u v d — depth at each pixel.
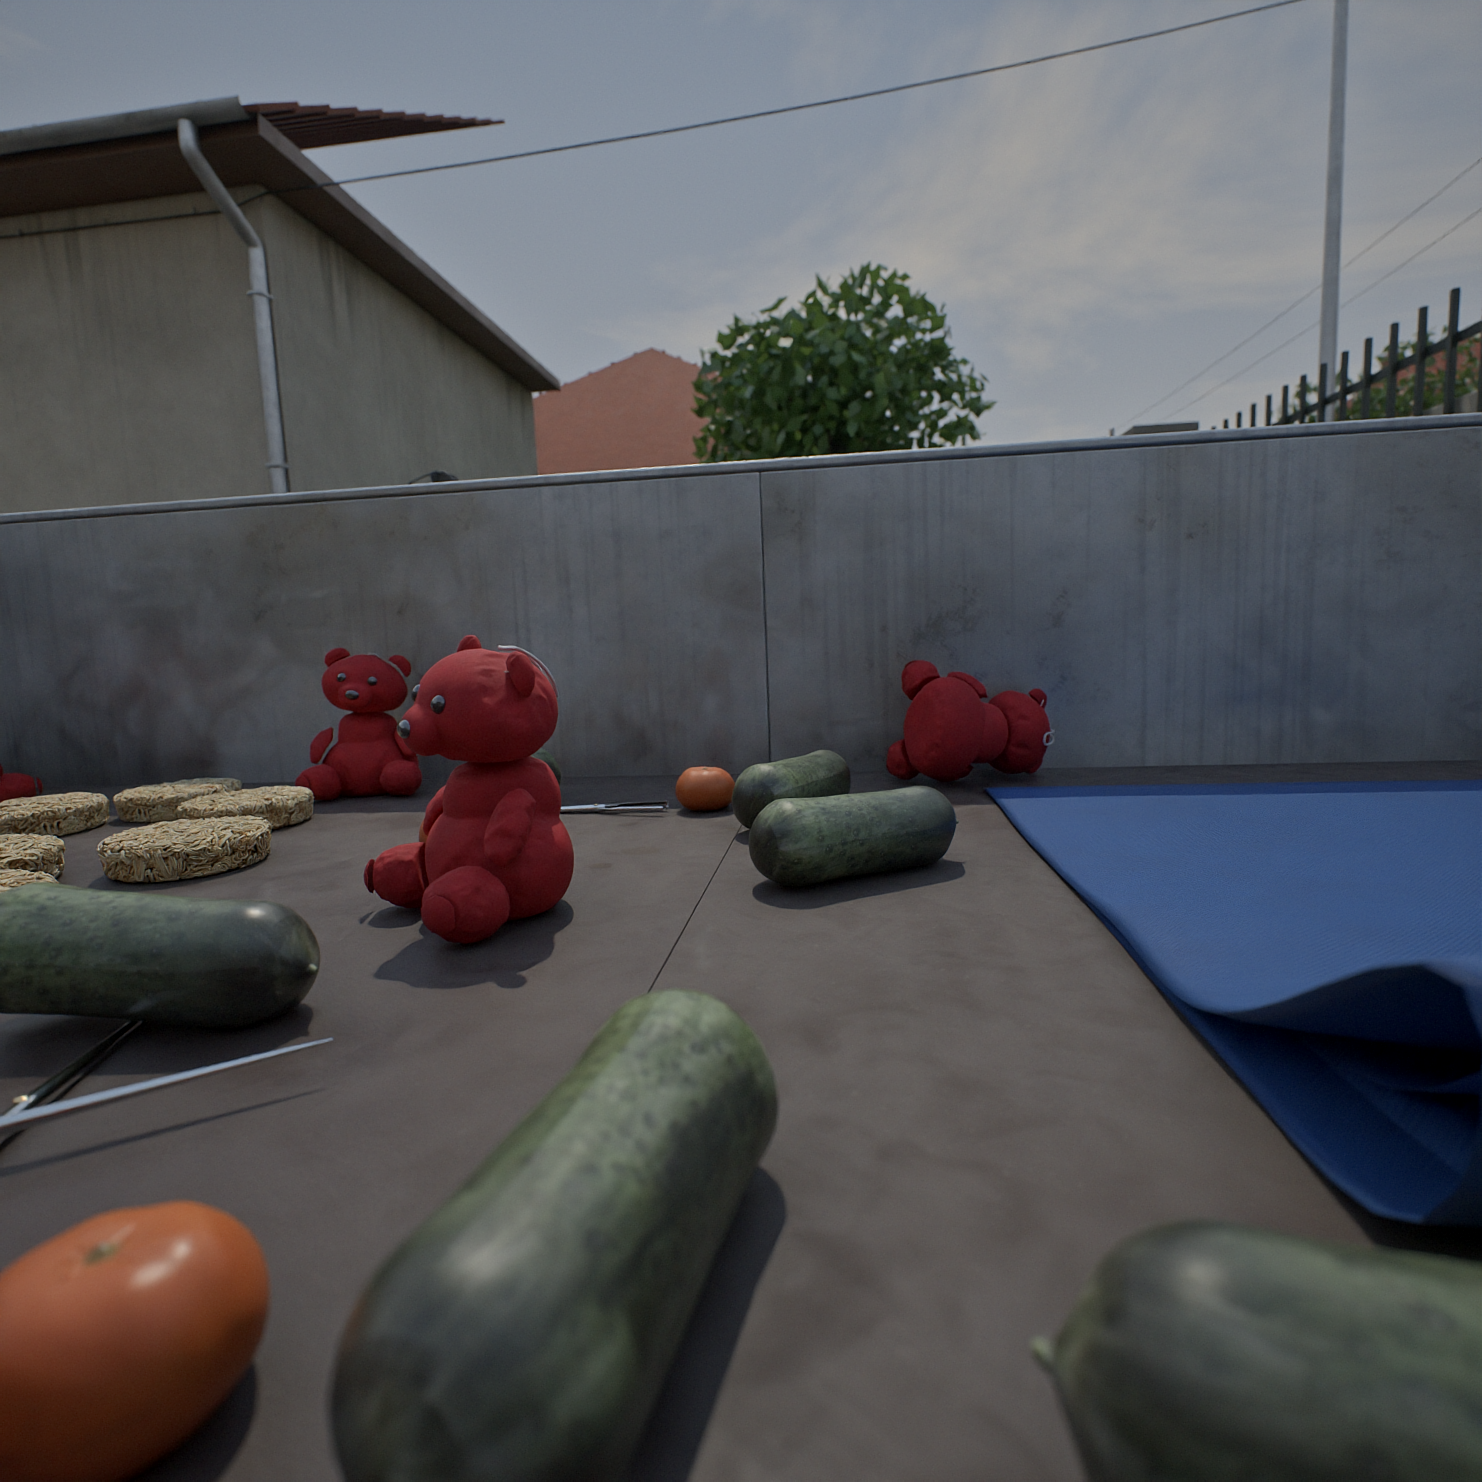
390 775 0.863
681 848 0.615
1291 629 0.854
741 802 0.634
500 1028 0.335
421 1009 0.355
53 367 4.786
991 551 0.882
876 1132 0.255
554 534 0.939
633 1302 0.148
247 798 0.748
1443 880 0.461
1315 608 0.848
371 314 5.548
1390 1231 0.204
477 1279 0.135
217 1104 0.285
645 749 0.958
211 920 0.333
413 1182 0.239
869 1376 0.171
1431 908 0.412
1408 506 0.825
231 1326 0.162
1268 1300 0.124
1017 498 0.871
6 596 1.039
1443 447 0.814
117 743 1.045
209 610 1.006
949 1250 0.205
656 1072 0.199
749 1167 0.208
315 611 0.988
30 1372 0.144
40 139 4.104
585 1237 0.150
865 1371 0.172
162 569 1.007
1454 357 2.211
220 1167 0.250
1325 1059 0.277
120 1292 0.153
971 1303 0.188
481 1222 0.146
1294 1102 0.255
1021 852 0.566
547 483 0.932
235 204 4.301
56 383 4.796
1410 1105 0.249
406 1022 0.343
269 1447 0.160
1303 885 0.458
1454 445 0.813
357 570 0.975
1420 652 0.841
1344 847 0.533
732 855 0.589
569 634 0.952
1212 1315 0.123
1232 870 0.493
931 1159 0.240
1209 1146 0.241
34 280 4.733
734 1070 0.216
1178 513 0.853
